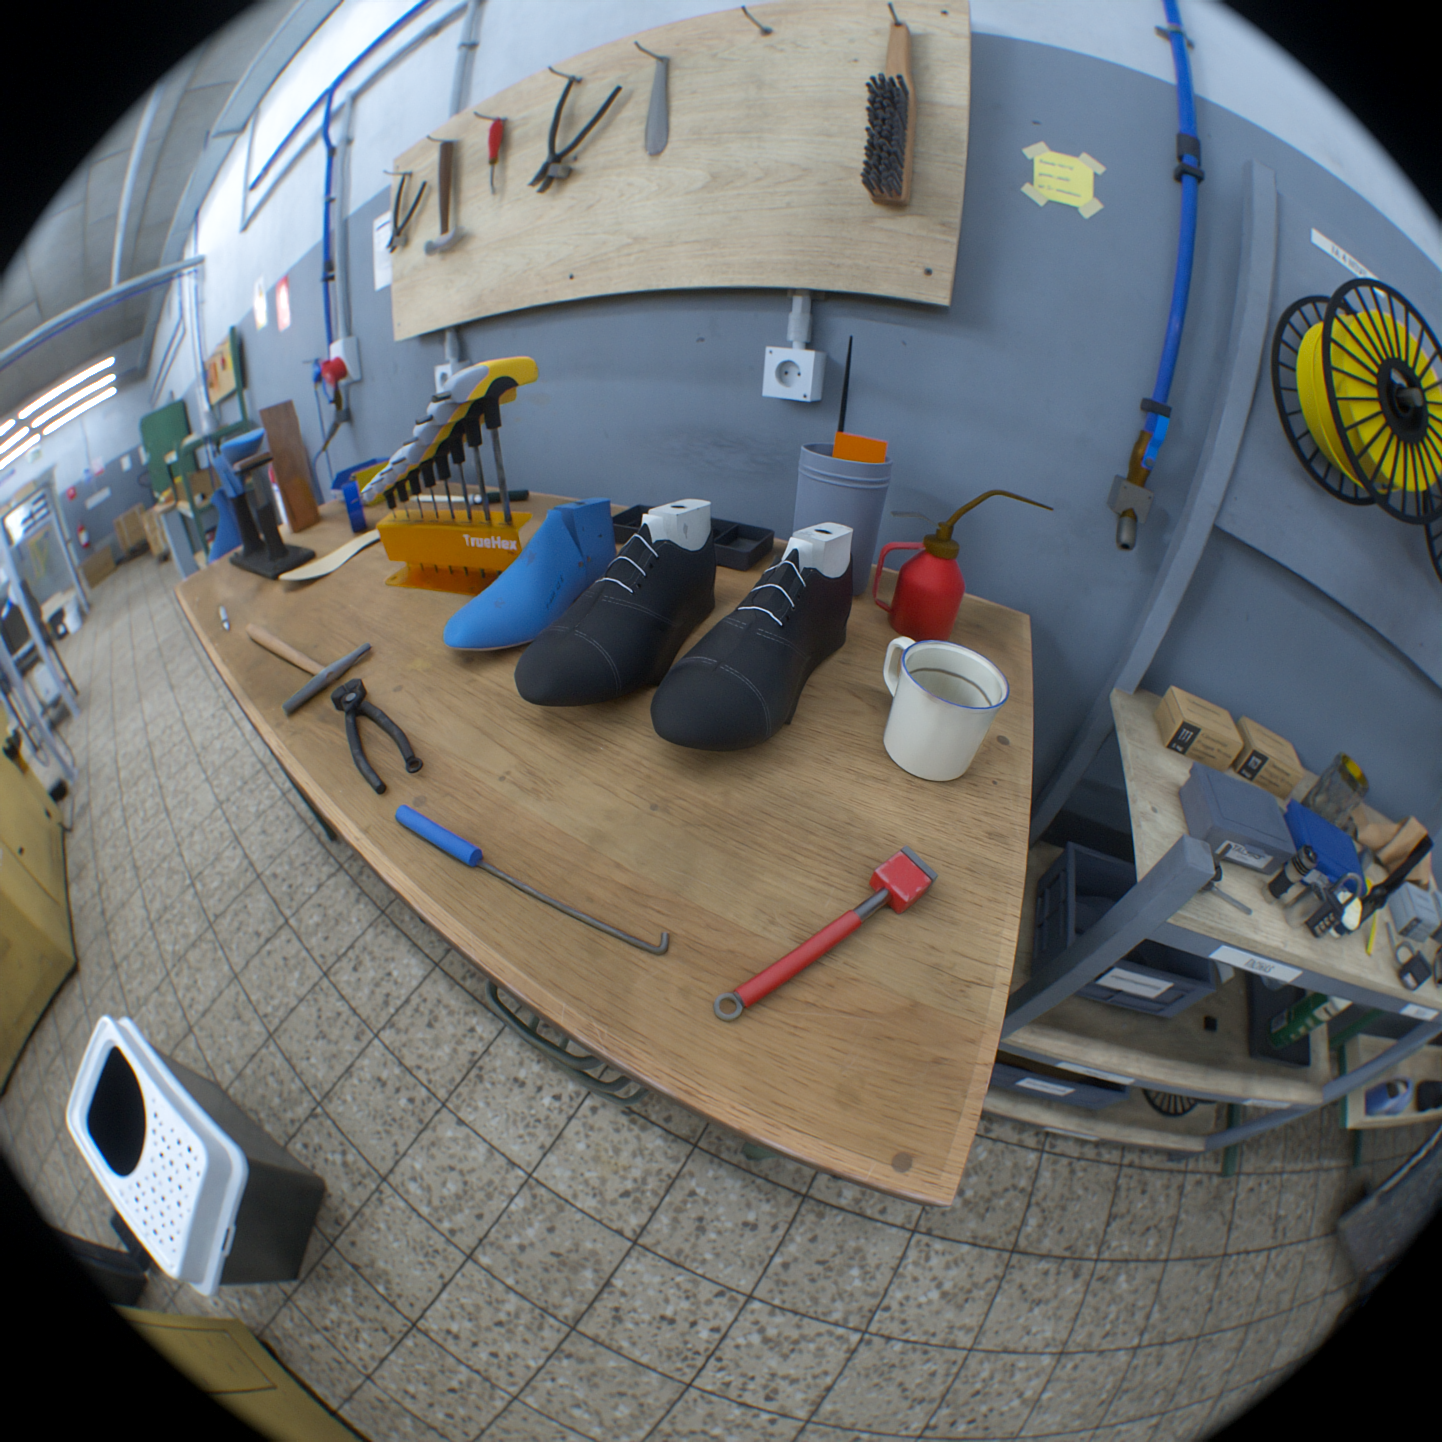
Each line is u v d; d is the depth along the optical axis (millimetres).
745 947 275
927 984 258
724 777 376
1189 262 263
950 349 512
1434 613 217
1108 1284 421
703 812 349
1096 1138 665
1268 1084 385
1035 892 741
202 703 1638
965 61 204
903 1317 484
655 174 448
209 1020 707
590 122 389
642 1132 808
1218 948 315
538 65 349
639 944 268
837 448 533
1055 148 268
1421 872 226
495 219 558
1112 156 235
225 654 464
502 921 272
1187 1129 597
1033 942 670
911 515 478
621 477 859
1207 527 412
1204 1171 559
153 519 3090
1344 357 141
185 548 1912
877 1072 219
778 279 502
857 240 432
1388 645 325
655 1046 227
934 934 283
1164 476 460
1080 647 651
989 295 444
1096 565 576
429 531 553
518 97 375
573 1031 228
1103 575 577
